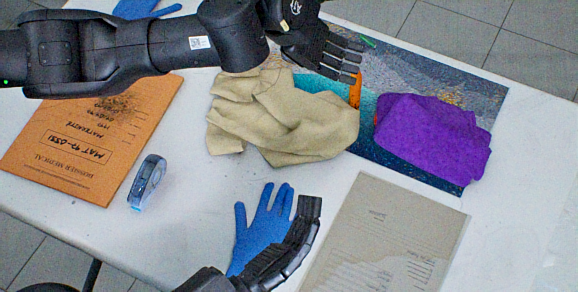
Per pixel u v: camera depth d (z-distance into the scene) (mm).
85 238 1378
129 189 1432
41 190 1434
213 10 1052
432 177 1431
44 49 1105
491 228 1375
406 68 1575
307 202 1124
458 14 2657
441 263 1332
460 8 2672
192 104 1539
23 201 1422
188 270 1340
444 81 1555
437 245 1352
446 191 1415
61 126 1502
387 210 1395
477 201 1406
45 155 1465
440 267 1328
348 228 1374
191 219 1395
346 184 1430
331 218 1392
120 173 1440
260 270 1069
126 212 1405
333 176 1440
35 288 1715
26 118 1526
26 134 1493
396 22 2641
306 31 1147
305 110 1493
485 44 2580
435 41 2591
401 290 1309
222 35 1053
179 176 1446
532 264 1335
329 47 1297
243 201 1414
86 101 1535
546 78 2496
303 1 1129
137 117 1511
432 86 1549
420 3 2689
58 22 1113
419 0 2699
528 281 1318
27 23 1112
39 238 2207
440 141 1428
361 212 1393
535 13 2653
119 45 1111
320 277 1325
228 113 1510
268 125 1492
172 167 1457
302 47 1224
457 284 1317
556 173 1436
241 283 1074
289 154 1458
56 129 1498
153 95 1540
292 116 1481
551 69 2517
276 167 1444
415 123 1428
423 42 2590
